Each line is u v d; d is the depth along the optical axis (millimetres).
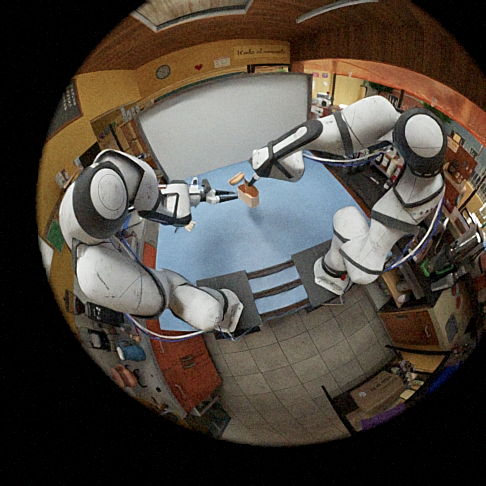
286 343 959
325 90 3832
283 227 841
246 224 859
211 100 785
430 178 154
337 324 1052
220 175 1189
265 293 578
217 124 954
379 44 480
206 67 1495
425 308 439
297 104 1037
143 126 644
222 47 1279
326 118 271
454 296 299
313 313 1169
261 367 751
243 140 1154
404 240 730
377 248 269
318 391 469
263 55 1677
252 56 1636
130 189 173
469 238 286
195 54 1175
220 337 961
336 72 2890
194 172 1190
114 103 582
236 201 983
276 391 511
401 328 617
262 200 982
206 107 810
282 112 1063
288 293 597
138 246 726
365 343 823
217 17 406
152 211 257
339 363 716
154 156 857
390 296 1067
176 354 420
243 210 930
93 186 55
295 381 612
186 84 2258
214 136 1021
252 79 765
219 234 814
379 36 392
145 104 1251
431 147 108
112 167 89
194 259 700
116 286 76
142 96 1213
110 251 96
